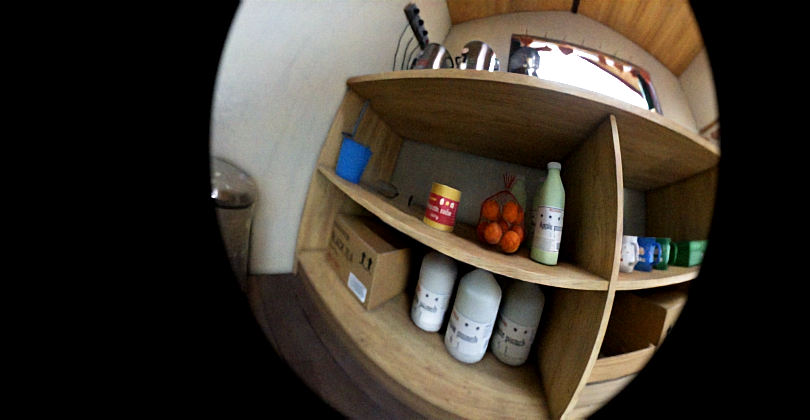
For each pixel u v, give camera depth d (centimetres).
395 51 85.1
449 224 43.1
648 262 19.4
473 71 39.1
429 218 42.6
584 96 29.5
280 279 24.9
